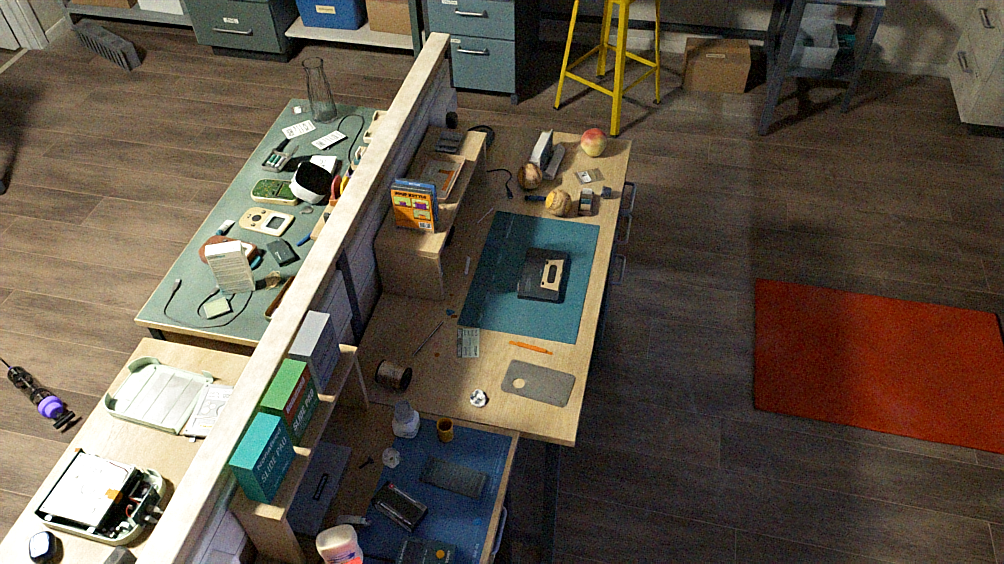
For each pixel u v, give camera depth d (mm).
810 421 2568
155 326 1976
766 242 3137
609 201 2227
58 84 4121
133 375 1863
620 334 2844
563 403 1764
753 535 2312
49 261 3214
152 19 4307
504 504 1867
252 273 2026
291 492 1373
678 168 3472
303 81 4062
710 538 2310
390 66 4131
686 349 2786
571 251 2093
